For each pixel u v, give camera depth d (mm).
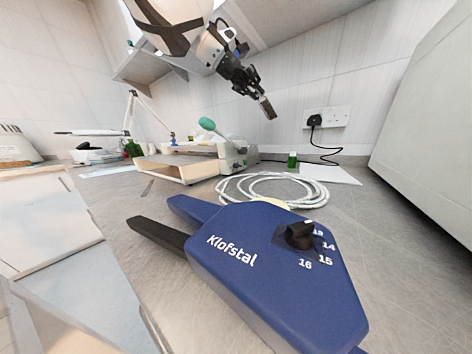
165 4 214
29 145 853
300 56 450
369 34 353
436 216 144
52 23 948
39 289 723
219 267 83
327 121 457
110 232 170
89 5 1019
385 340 73
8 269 713
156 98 1022
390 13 324
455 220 124
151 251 138
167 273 114
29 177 708
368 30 352
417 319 81
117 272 804
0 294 133
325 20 379
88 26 1077
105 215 211
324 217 186
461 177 128
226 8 334
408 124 245
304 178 330
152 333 139
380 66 364
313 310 61
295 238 92
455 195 130
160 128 1173
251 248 96
